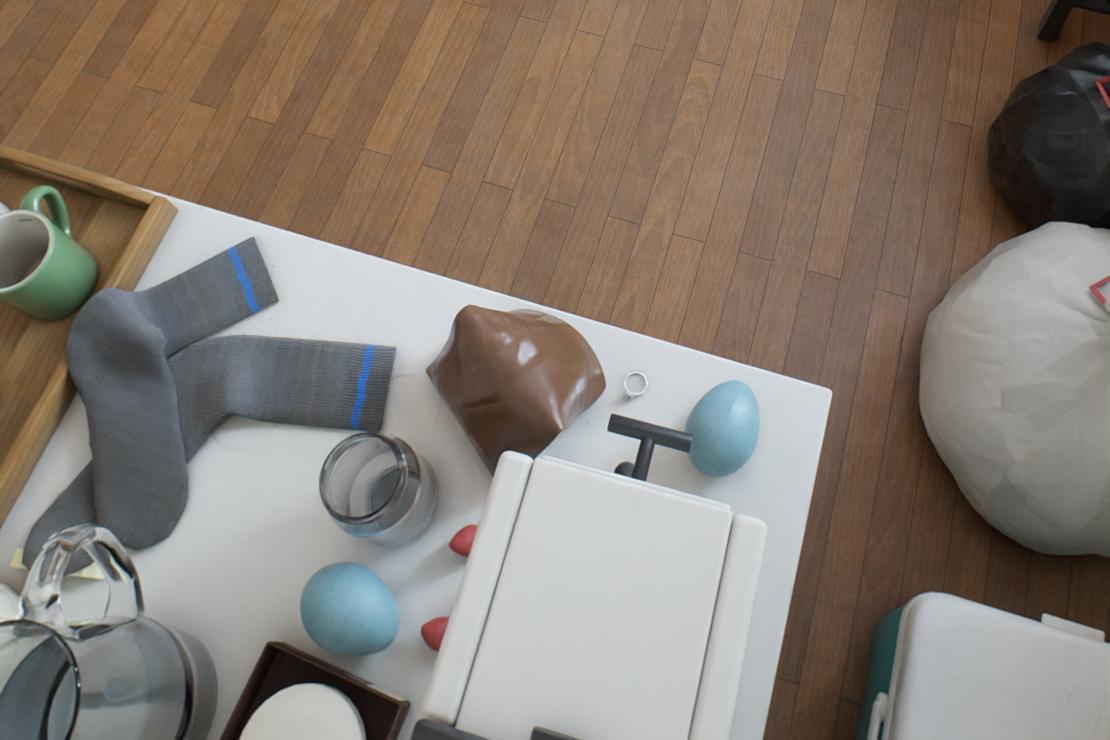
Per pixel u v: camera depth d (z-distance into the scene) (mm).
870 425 1617
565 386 865
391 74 1953
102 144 1883
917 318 1704
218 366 919
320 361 925
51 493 878
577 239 1780
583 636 605
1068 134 1606
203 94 1935
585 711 586
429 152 1868
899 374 1657
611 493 645
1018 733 1128
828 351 1677
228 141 1884
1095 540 1351
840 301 1720
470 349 864
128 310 915
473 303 960
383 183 1838
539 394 843
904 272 1744
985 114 1897
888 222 1791
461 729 582
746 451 848
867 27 1997
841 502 1560
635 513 639
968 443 1402
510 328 878
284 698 778
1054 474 1314
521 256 1766
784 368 1664
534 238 1782
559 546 630
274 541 857
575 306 1720
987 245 1767
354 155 1867
